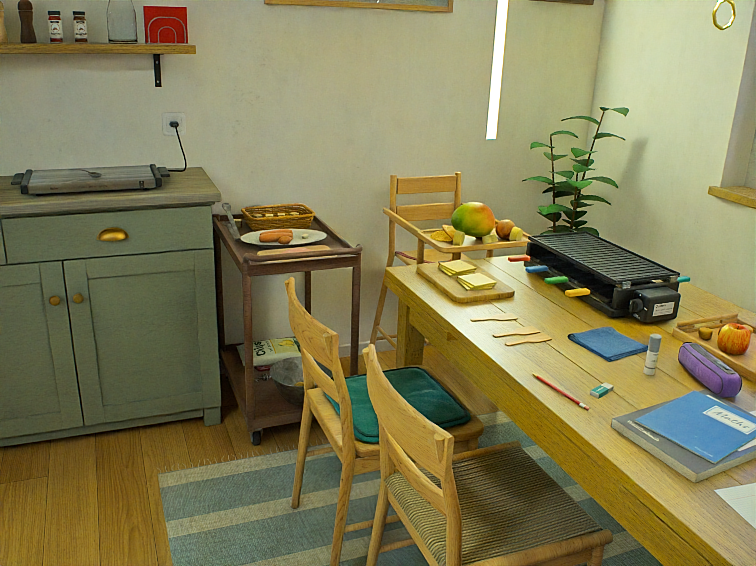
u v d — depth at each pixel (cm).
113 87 253.4
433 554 146.7
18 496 223.4
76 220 222.8
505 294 201.8
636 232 313.6
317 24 272.9
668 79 286.1
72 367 238.8
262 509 223.3
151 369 250.7
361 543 210.4
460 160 317.4
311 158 291.1
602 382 156.0
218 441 259.2
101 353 241.8
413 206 293.2
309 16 270.7
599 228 337.4
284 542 209.4
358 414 192.4
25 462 240.8
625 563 205.4
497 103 313.9
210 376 259.5
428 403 199.0
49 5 236.4
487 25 299.5
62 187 222.1
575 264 217.8
